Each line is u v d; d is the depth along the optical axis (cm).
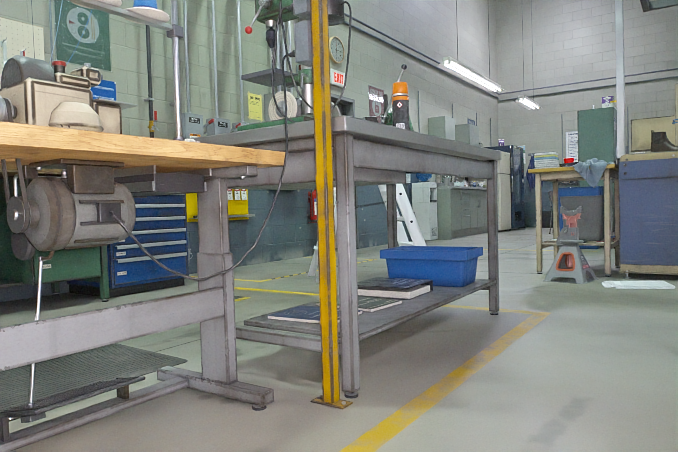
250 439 135.9
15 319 305.8
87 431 143.6
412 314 196.3
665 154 382.6
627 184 392.4
